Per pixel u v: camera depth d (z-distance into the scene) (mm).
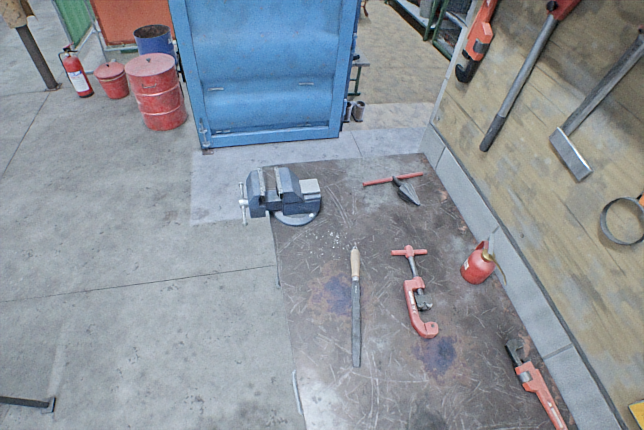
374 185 1241
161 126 2676
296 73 2259
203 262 1972
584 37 620
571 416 773
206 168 2473
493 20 863
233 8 1855
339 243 1063
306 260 1014
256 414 1488
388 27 4629
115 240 2011
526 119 816
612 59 574
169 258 1968
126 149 2546
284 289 947
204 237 2085
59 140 2564
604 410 688
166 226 2112
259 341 1708
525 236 878
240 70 2149
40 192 2202
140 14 3003
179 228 2111
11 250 1890
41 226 2023
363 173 1277
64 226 2040
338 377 807
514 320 938
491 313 948
